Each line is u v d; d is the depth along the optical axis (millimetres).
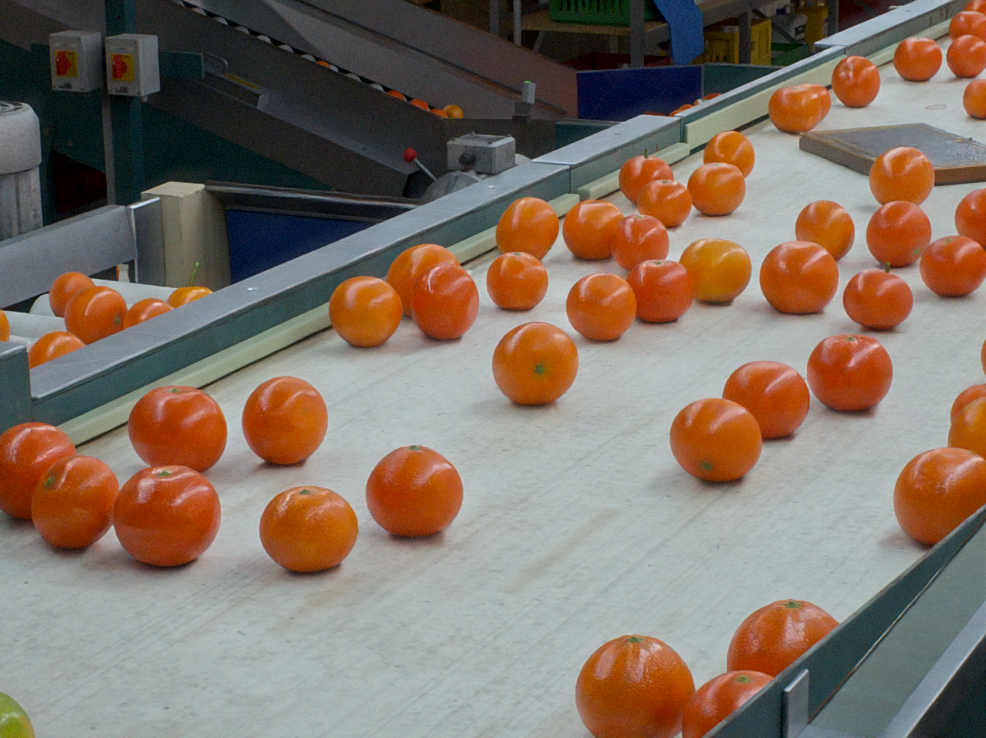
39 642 1273
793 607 1151
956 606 1096
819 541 1404
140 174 6136
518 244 2048
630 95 6538
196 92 6132
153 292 2546
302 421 1535
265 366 1780
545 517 1451
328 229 2727
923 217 2028
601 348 1815
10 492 1433
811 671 967
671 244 2143
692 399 1683
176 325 1733
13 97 6398
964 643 1048
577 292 1821
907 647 1051
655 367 1763
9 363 1538
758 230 2192
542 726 1162
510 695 1198
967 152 2439
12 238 2521
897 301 1831
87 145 6329
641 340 1835
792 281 1878
